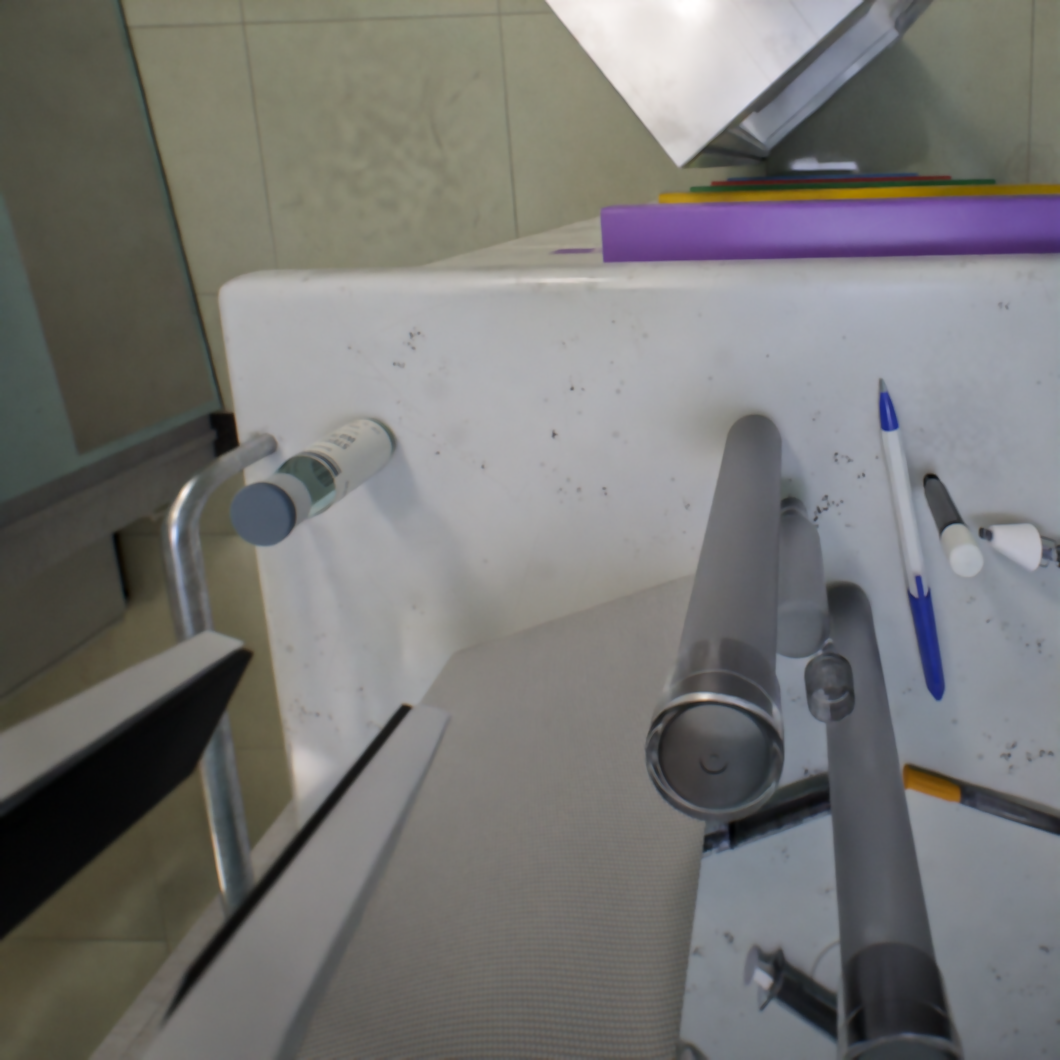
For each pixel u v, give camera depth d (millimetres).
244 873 220
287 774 1388
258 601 1331
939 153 1157
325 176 1198
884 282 222
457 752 181
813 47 320
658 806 148
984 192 374
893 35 998
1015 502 232
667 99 324
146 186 1166
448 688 226
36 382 967
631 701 180
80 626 1231
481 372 231
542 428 233
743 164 755
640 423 232
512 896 131
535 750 169
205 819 1411
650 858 137
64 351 1007
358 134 1185
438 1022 112
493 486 237
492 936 124
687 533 237
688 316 226
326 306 229
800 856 256
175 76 1180
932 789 241
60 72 1048
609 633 218
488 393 232
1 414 921
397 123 1180
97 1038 1509
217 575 1325
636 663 196
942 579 237
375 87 1172
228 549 1315
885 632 241
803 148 1164
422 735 70
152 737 60
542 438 234
